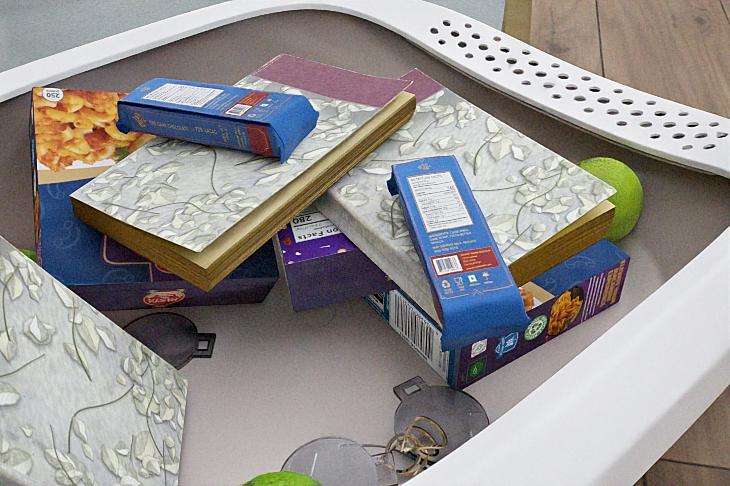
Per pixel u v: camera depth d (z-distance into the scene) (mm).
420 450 381
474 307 322
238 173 403
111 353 375
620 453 270
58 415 324
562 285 442
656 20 832
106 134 460
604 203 398
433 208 368
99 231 418
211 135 417
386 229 397
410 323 446
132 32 521
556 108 541
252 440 407
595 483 263
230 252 369
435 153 438
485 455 256
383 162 438
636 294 485
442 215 364
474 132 445
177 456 383
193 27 539
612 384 281
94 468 327
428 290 370
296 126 404
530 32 813
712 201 466
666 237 493
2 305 328
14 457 292
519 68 583
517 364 445
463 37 608
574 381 281
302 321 474
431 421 395
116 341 383
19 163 490
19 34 827
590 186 394
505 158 423
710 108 684
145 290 432
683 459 402
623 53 771
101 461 333
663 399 285
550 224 382
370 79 460
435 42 604
